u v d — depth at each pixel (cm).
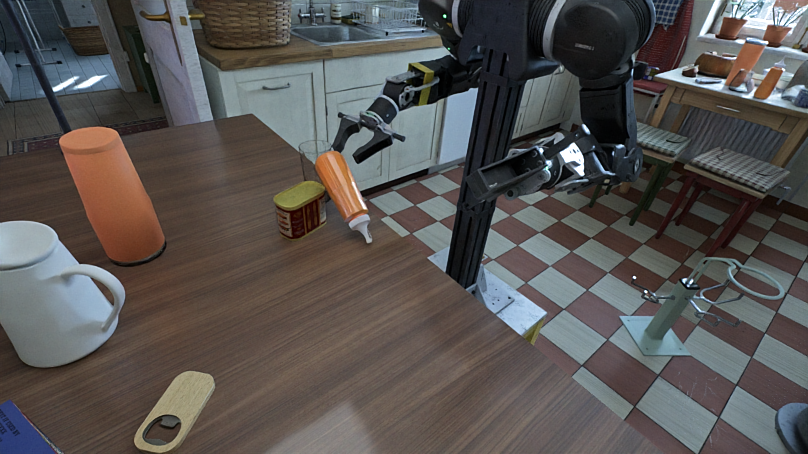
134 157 98.5
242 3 144.7
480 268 98.9
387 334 58.7
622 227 226.2
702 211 246.8
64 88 355.7
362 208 73.5
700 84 208.1
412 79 88.5
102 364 51.8
